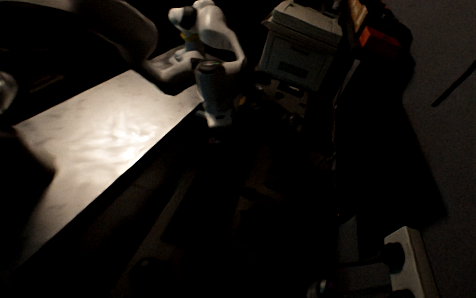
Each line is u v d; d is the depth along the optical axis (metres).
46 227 0.602
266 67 1.363
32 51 0.395
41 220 0.608
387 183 0.429
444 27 0.568
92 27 0.465
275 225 0.737
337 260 0.682
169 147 1.725
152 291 0.522
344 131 0.754
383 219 0.537
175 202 0.679
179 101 1.102
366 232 0.586
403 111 0.616
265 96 1.236
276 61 1.324
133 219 1.308
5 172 0.565
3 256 0.538
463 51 0.474
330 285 0.536
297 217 0.785
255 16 4.494
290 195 0.839
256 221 0.721
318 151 1.061
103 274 0.972
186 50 1.231
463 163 0.383
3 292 0.955
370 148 0.533
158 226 0.619
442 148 0.438
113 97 0.980
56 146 0.755
